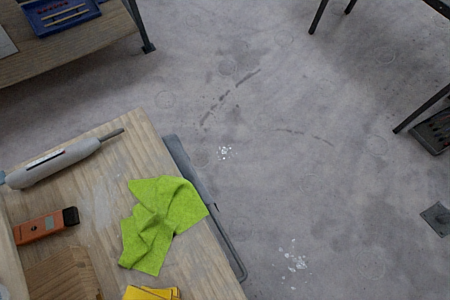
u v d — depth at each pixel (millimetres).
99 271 743
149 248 743
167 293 592
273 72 1998
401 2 2199
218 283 728
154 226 768
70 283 659
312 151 1777
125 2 1998
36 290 656
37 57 1809
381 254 1557
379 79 1962
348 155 1765
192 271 739
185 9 2216
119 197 812
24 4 1912
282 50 2065
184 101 1921
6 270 460
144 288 622
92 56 2060
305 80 1969
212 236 770
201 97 1931
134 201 807
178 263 746
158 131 1840
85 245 767
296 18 2170
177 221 783
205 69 2014
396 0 2208
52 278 664
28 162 854
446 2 1221
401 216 1629
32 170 790
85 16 1924
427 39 2072
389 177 1712
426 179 1706
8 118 1882
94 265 748
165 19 2181
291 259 1549
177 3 2238
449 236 1592
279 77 1982
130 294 540
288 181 1707
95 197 813
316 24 2031
